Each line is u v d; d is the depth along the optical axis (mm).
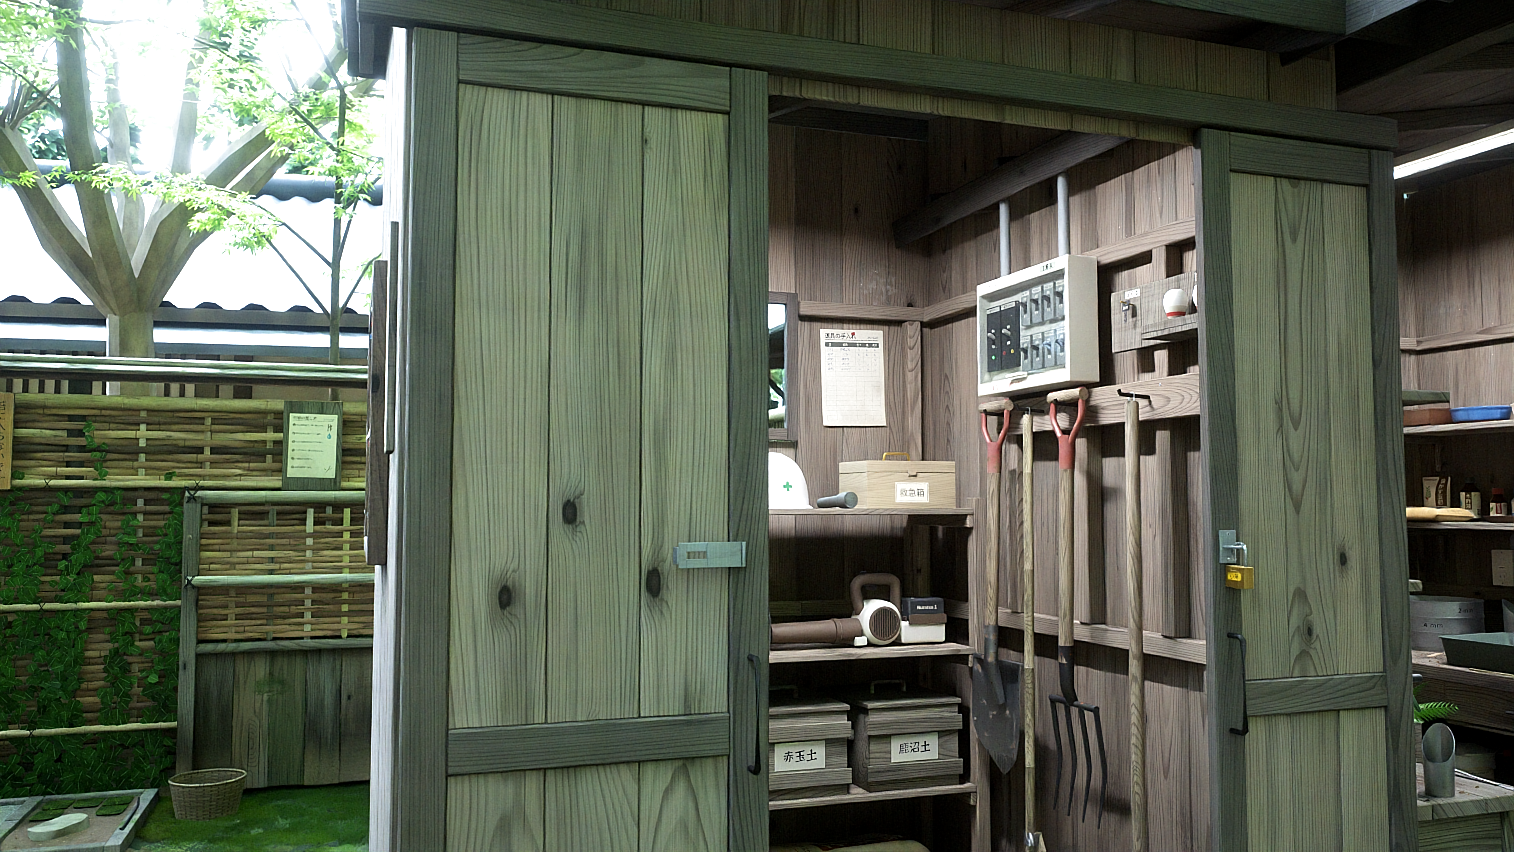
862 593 3518
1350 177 2115
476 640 1569
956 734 3145
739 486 1696
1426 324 4268
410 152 1602
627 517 1648
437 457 1559
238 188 6474
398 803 1524
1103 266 2760
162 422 5265
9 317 7395
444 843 1534
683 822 1647
